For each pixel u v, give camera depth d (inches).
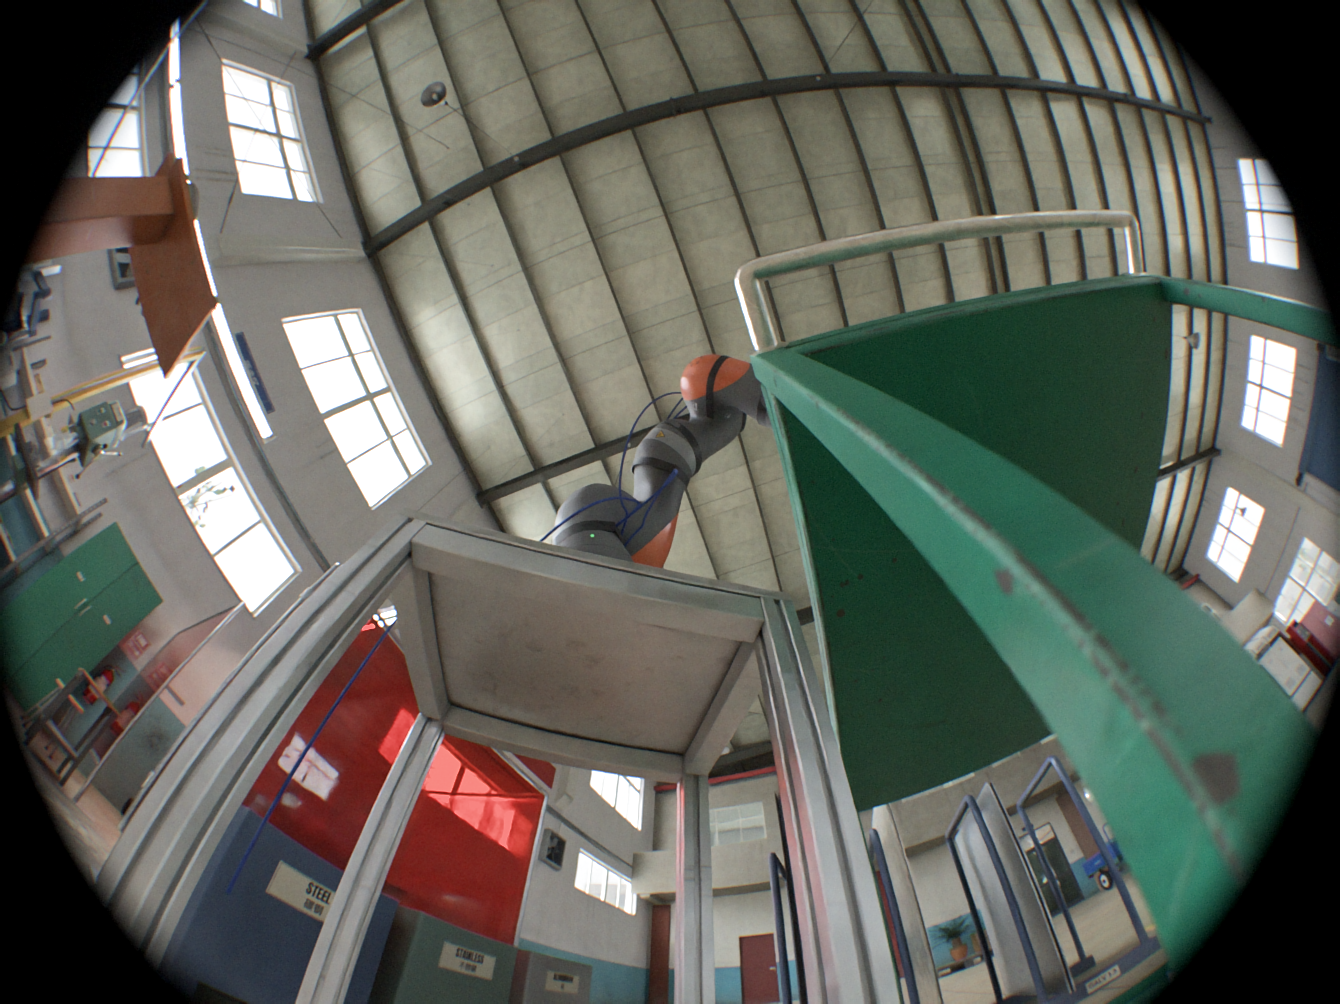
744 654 18.22
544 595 16.22
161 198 10.77
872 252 11.92
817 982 5.56
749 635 16.96
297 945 16.81
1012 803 278.33
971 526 3.14
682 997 10.93
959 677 19.07
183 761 4.76
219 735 6.05
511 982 36.55
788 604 17.70
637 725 22.44
